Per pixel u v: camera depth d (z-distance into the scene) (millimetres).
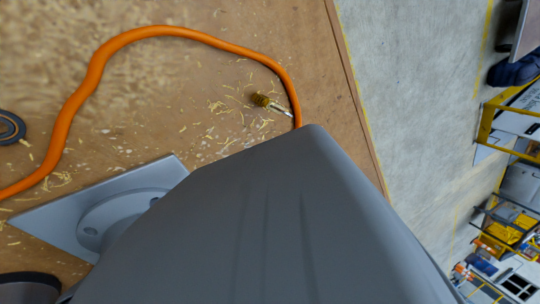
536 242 6532
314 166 52
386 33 1428
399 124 2009
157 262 53
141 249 61
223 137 271
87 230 237
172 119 234
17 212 218
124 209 234
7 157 193
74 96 184
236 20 213
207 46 214
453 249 5837
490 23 1817
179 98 226
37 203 221
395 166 2376
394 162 2324
